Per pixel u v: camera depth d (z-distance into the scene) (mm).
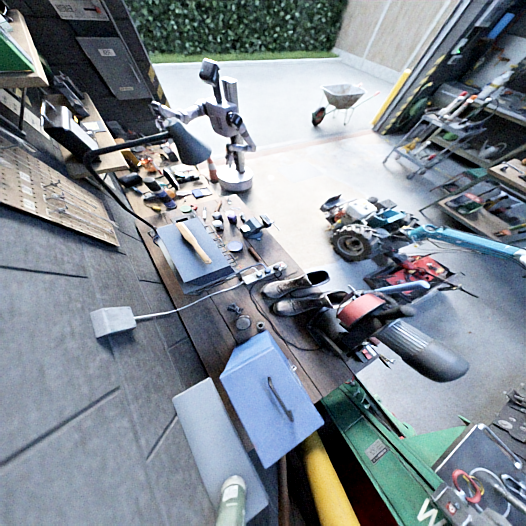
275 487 591
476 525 328
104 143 764
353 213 1596
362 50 5174
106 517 220
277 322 732
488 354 1504
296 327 728
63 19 961
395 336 410
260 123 3233
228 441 399
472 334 1579
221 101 1286
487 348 1528
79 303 370
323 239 1987
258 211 2122
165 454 334
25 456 195
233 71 4497
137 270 673
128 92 1299
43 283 330
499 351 1523
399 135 3435
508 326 1644
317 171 2623
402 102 2859
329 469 561
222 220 961
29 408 220
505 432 1052
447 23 2119
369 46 4978
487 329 1614
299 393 399
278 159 2700
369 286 1737
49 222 429
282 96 3942
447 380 327
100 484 233
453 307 1696
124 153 1143
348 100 2938
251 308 753
